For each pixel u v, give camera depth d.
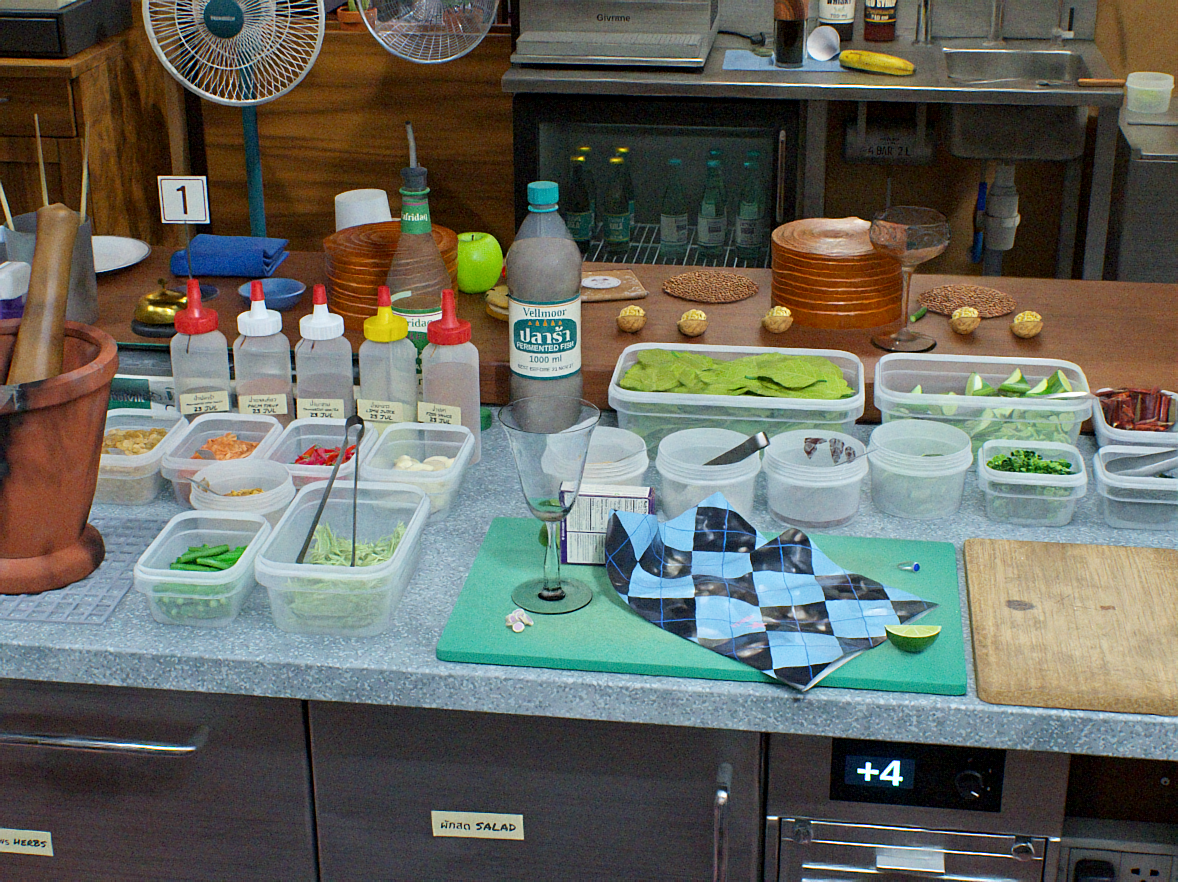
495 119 4.389
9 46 3.971
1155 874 1.728
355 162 4.479
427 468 1.911
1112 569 1.723
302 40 3.993
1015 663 1.562
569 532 1.730
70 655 1.634
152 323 2.212
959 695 1.543
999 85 3.676
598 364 2.121
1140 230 3.750
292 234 4.573
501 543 1.788
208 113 4.485
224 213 4.577
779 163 3.737
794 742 1.640
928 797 1.641
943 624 1.632
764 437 1.782
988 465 1.877
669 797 1.664
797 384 1.956
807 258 2.204
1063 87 3.655
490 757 1.675
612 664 1.576
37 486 1.673
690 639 1.604
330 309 2.258
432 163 4.452
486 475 1.968
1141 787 1.736
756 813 1.660
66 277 1.747
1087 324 2.239
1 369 1.775
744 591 1.668
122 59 4.181
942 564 1.741
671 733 1.638
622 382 1.981
